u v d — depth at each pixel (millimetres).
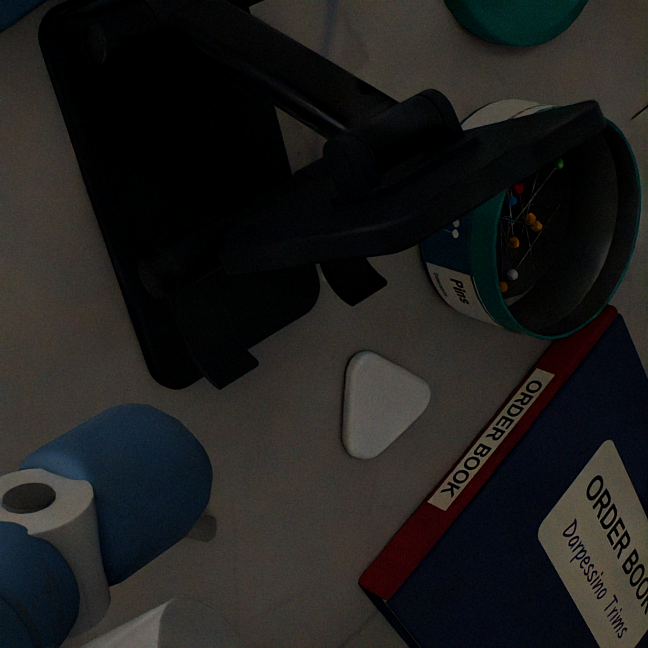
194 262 312
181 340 356
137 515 151
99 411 352
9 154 313
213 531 387
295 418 401
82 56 304
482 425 462
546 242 443
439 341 435
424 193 237
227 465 388
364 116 266
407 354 426
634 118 474
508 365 463
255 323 372
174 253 310
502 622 479
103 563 148
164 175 337
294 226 269
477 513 449
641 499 520
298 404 400
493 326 451
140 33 296
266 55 284
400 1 383
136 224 336
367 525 437
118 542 148
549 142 245
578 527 494
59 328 337
